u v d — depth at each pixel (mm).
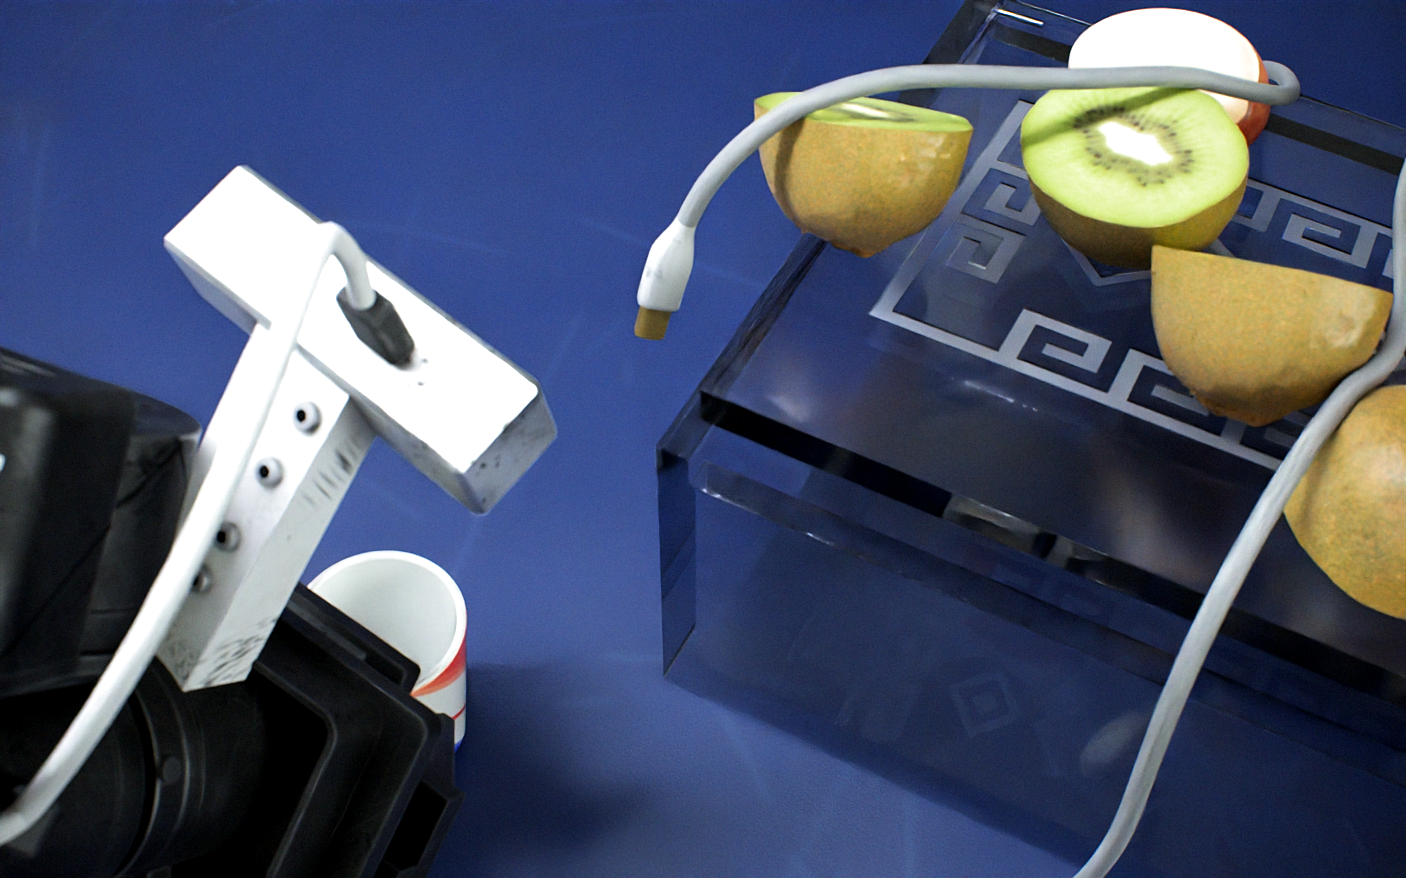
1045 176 415
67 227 627
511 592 524
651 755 488
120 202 635
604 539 536
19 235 624
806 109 392
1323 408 362
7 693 287
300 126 662
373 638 407
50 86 680
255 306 343
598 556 532
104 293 605
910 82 394
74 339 591
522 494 548
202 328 594
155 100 673
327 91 675
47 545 284
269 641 386
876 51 691
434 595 462
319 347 337
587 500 546
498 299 602
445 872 465
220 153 652
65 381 291
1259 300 361
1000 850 469
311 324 340
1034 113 428
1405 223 410
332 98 673
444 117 665
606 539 536
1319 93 678
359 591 465
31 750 311
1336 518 358
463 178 642
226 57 690
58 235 624
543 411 338
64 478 283
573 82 678
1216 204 398
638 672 506
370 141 656
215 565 351
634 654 510
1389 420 355
